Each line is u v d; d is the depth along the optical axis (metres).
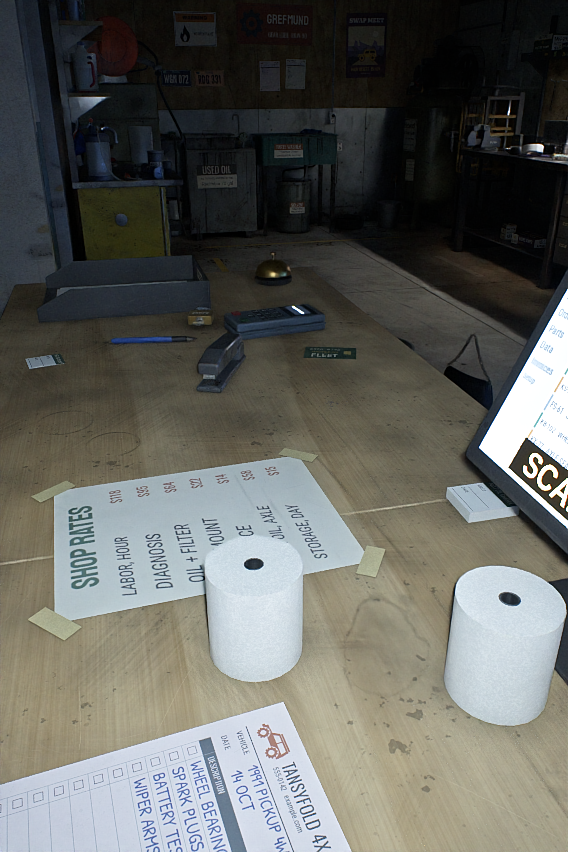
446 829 0.398
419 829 0.398
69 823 0.402
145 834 0.395
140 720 0.468
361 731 0.459
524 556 0.633
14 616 0.563
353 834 0.395
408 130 7.296
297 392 0.986
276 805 0.411
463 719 0.468
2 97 2.394
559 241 4.991
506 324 4.416
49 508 0.711
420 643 0.533
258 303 1.412
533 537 0.660
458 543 0.652
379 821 0.402
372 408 0.935
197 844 0.390
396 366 1.079
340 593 0.587
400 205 7.869
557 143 5.376
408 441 0.845
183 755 0.443
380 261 6.116
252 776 0.429
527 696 0.453
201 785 0.423
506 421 0.552
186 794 0.418
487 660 0.445
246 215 7.054
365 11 7.134
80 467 0.789
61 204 3.815
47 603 0.577
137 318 1.320
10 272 2.644
